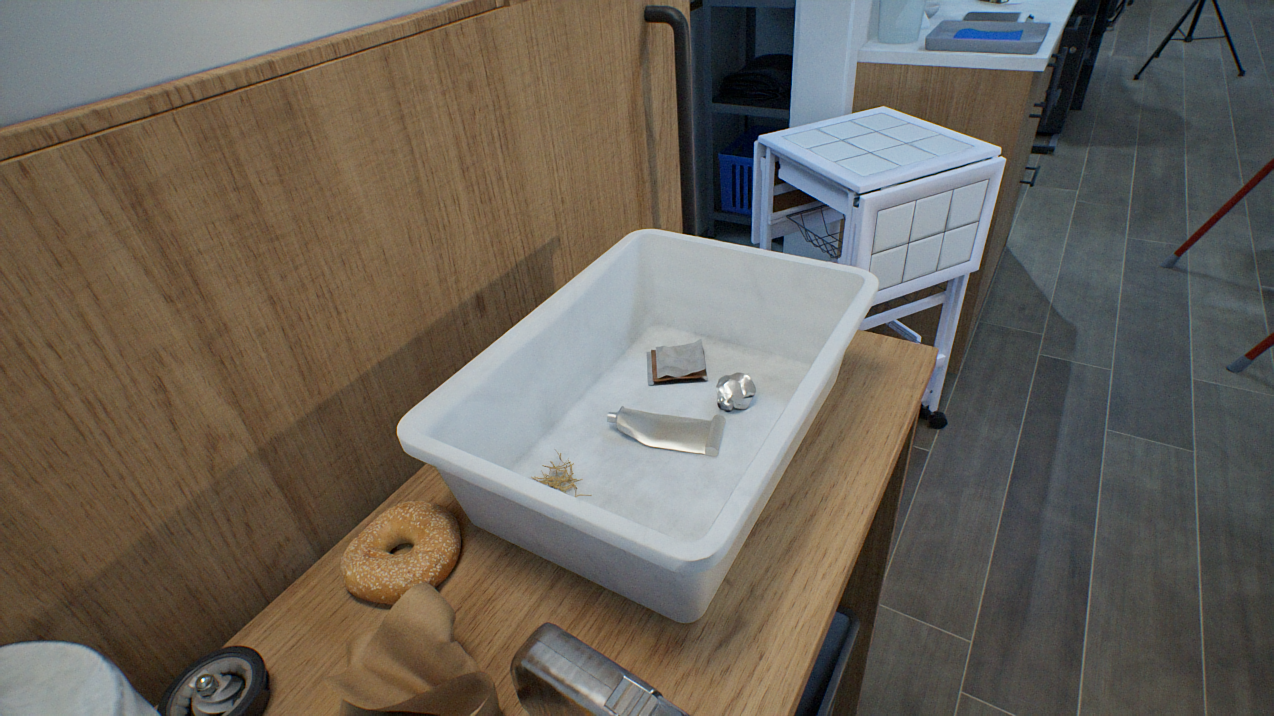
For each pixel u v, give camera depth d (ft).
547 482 1.918
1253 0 17.746
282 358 1.637
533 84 2.145
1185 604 4.769
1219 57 14.299
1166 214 9.187
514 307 2.336
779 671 1.472
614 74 2.498
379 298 1.838
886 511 2.761
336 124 1.607
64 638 1.386
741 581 1.655
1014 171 6.359
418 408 1.700
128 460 1.402
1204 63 14.069
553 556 1.694
